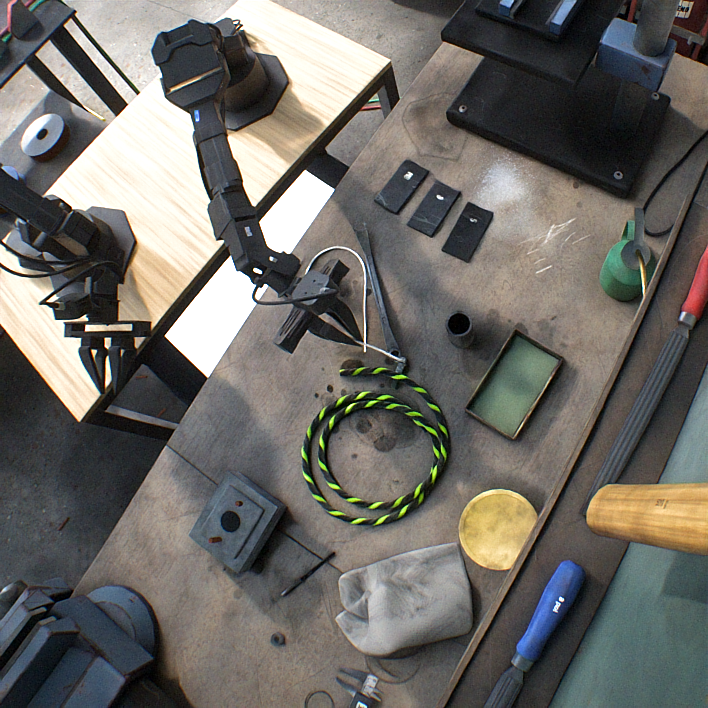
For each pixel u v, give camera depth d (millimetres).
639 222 846
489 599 741
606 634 397
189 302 1023
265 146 1113
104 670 623
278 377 897
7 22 1388
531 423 851
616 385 547
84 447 1685
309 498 813
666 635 297
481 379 884
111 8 2624
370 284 960
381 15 2436
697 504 210
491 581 752
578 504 501
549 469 819
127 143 1143
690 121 1072
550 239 980
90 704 610
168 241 1033
